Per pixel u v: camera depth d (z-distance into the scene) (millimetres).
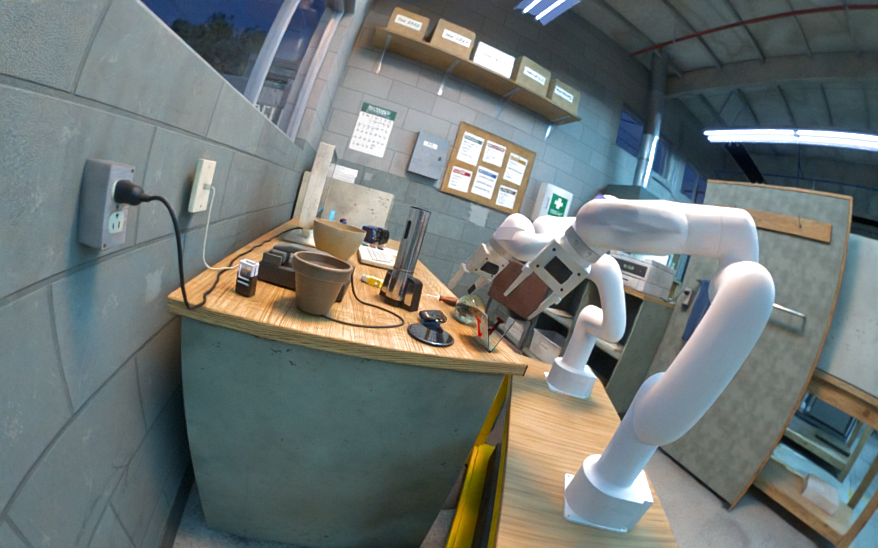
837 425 1480
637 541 326
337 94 2372
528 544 331
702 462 1192
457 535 692
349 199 2120
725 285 276
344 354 537
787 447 1443
